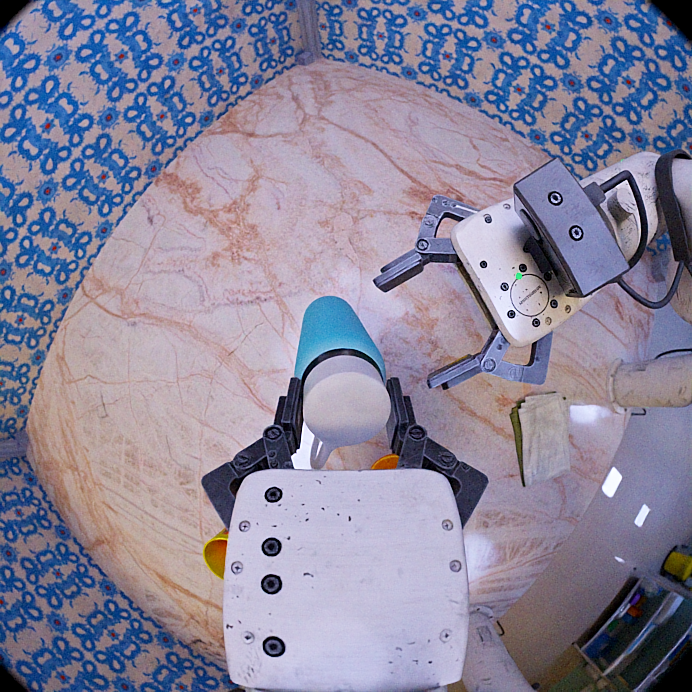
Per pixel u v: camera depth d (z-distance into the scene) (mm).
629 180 77
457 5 251
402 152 498
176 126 468
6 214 225
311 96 544
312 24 445
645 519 1032
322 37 497
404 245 464
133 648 252
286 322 455
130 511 418
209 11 257
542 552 364
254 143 524
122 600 358
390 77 549
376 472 116
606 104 249
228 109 550
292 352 447
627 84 167
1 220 220
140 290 483
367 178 490
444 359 433
